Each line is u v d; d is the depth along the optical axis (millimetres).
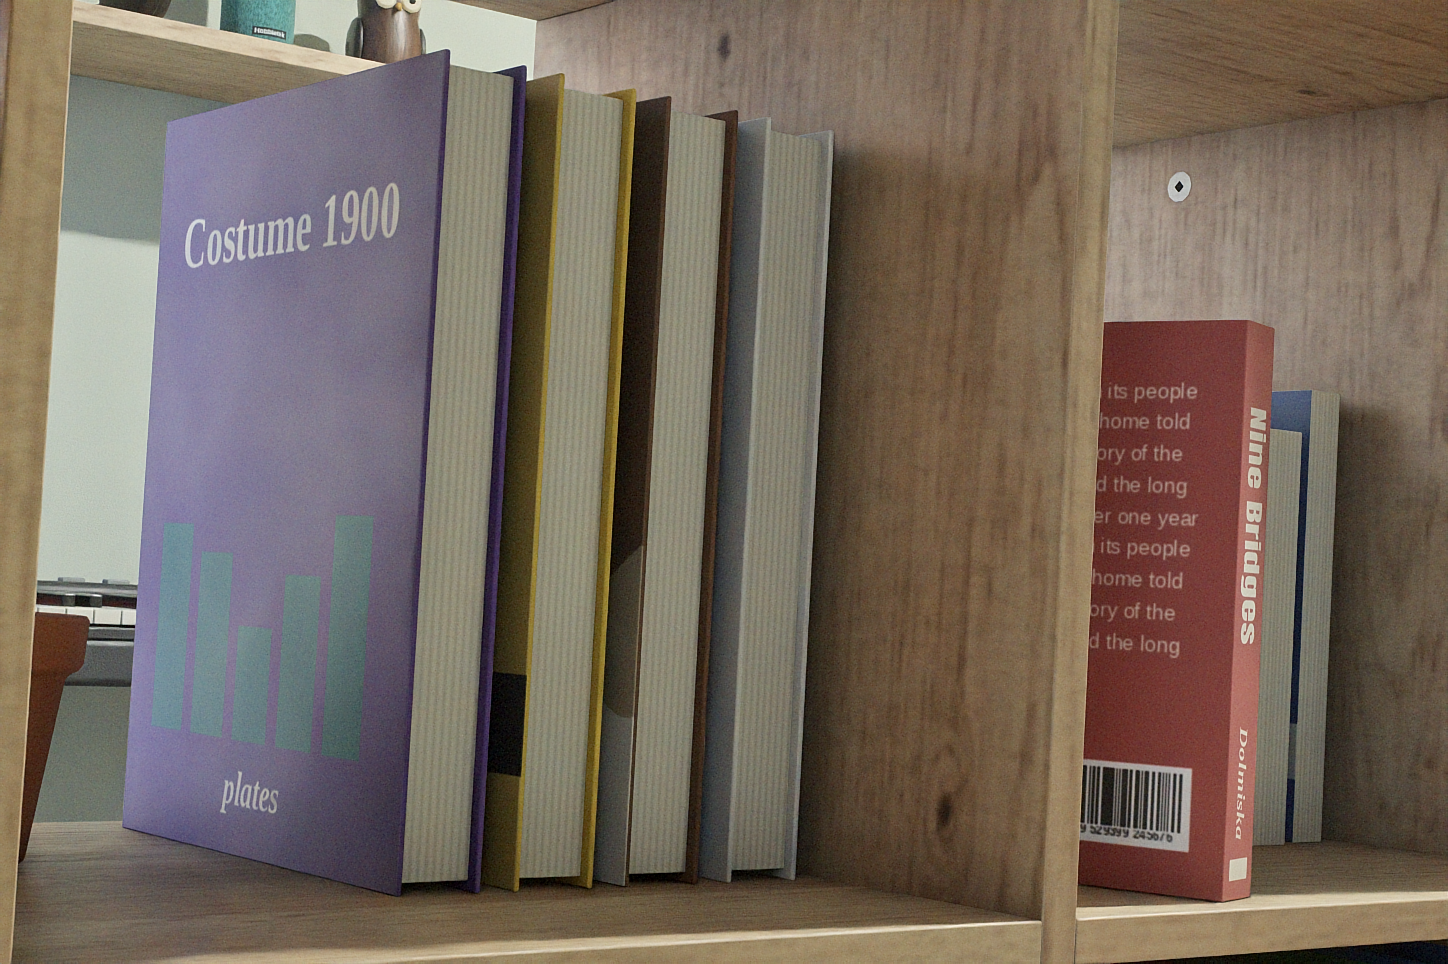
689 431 800
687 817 799
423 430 733
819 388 829
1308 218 1124
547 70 1003
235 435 827
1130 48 1005
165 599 860
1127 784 846
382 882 733
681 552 798
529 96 776
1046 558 763
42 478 554
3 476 548
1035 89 781
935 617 800
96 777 2306
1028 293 777
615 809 785
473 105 748
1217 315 1162
